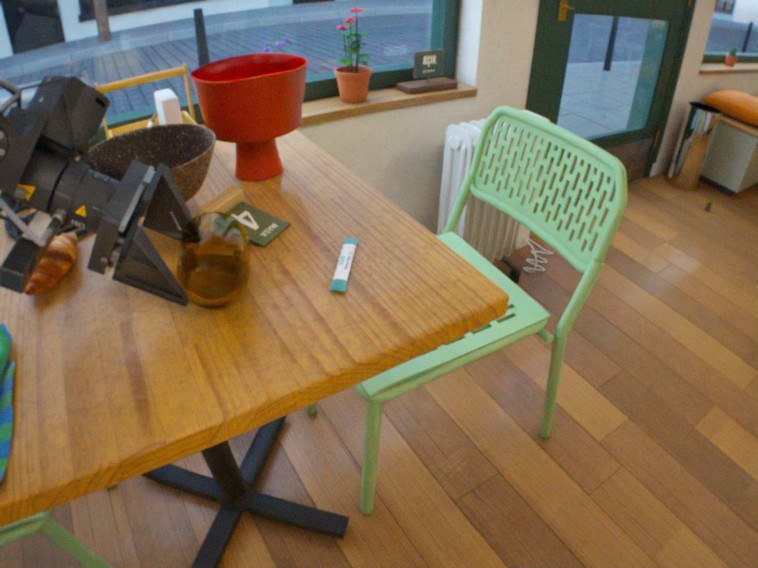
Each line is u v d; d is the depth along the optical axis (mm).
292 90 655
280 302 513
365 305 511
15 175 339
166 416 387
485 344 889
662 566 920
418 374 835
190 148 675
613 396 1340
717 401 1303
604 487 1102
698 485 1081
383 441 1228
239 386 419
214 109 637
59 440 356
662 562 928
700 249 2000
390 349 463
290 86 647
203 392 411
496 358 1470
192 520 1020
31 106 377
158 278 439
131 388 409
